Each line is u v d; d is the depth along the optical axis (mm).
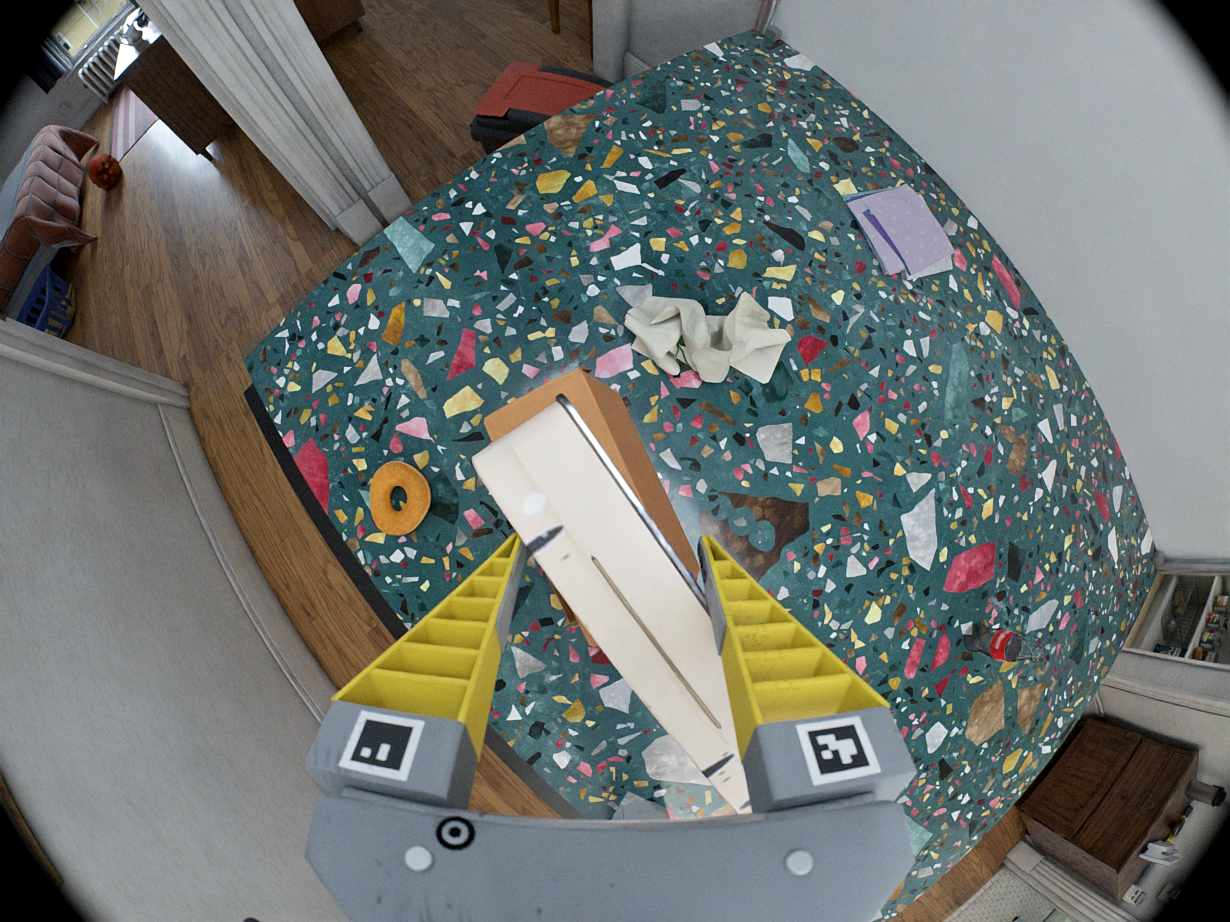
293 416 682
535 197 732
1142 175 355
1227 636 886
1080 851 775
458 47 1624
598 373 700
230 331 1452
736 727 124
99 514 774
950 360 721
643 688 173
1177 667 794
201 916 354
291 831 754
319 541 1381
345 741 95
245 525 1376
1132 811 686
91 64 1177
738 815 89
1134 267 478
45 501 587
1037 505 697
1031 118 489
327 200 1211
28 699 312
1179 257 369
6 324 506
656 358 649
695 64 781
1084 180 476
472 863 69
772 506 685
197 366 1434
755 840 75
